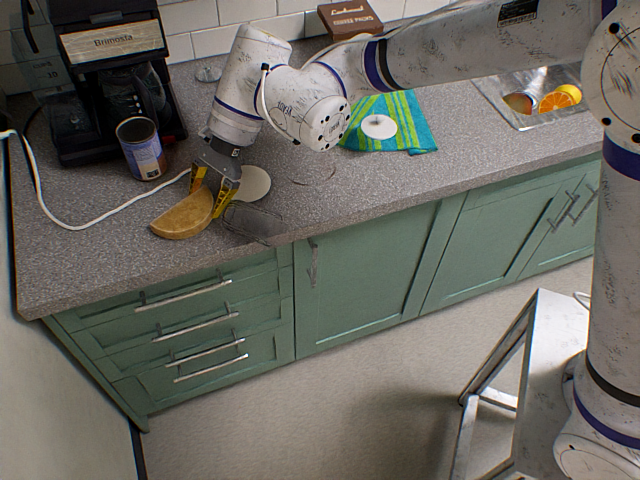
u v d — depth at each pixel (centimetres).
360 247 125.0
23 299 89.3
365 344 184.5
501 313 193.9
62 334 105.0
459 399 170.4
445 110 123.6
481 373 149.0
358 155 113.4
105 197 103.7
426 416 169.8
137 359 126.3
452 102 125.5
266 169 109.9
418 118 120.2
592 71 41.4
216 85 126.3
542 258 176.5
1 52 113.0
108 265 94.1
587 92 42.7
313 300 135.8
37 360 96.0
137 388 136.8
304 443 163.4
